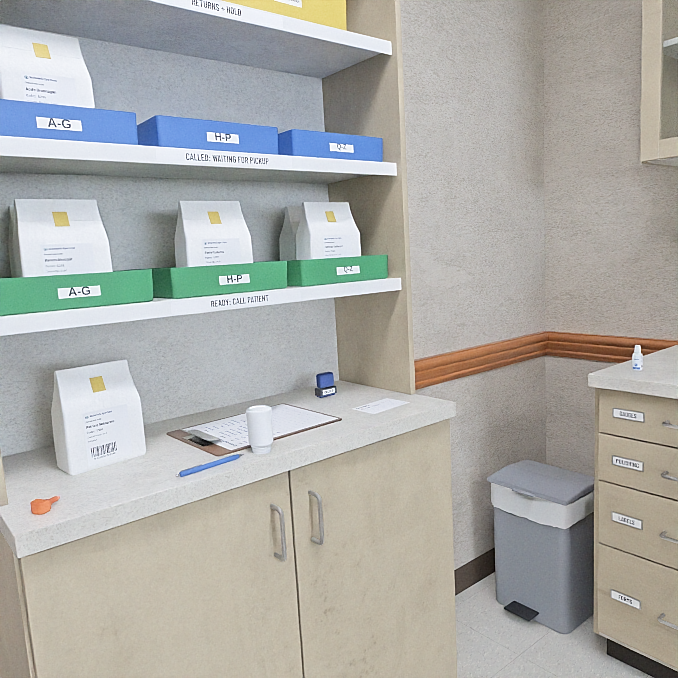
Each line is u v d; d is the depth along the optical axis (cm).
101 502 95.0
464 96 202.5
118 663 97.6
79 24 117.9
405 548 139.2
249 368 156.4
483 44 206.5
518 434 238.3
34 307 99.7
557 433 246.7
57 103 101.6
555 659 183.7
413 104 187.7
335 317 173.2
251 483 111.1
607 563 171.8
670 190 200.8
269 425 113.5
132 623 98.6
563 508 187.6
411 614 142.4
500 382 228.0
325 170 133.0
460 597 219.0
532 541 198.6
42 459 118.2
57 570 90.4
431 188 195.8
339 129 160.8
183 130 113.4
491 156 214.0
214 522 106.8
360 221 159.3
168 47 133.3
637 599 166.2
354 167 138.1
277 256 159.2
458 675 179.2
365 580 131.8
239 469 107.5
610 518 169.2
